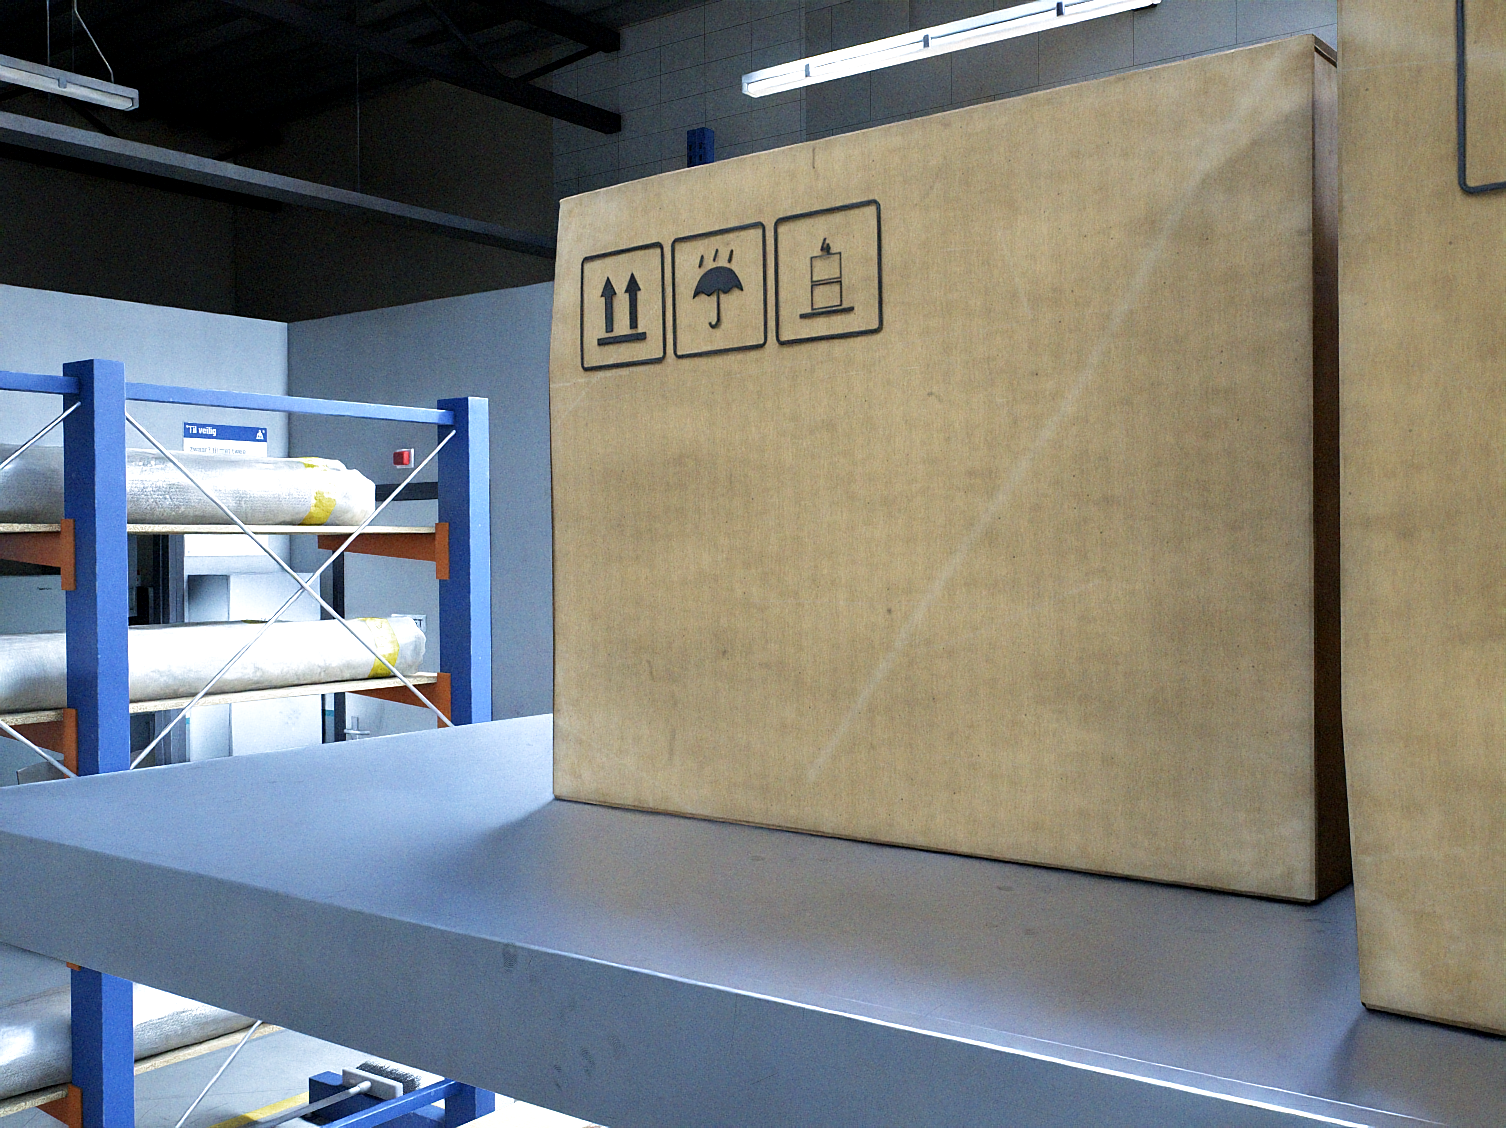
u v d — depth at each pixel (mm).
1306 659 407
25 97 8985
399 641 4394
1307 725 407
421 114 8983
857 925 391
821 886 436
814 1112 321
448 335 6195
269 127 9748
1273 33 5937
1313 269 405
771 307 519
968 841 473
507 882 445
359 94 9057
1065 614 452
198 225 9921
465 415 4380
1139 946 368
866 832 498
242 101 9248
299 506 4129
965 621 473
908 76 6947
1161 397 432
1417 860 306
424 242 8983
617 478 569
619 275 564
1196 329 425
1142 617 437
